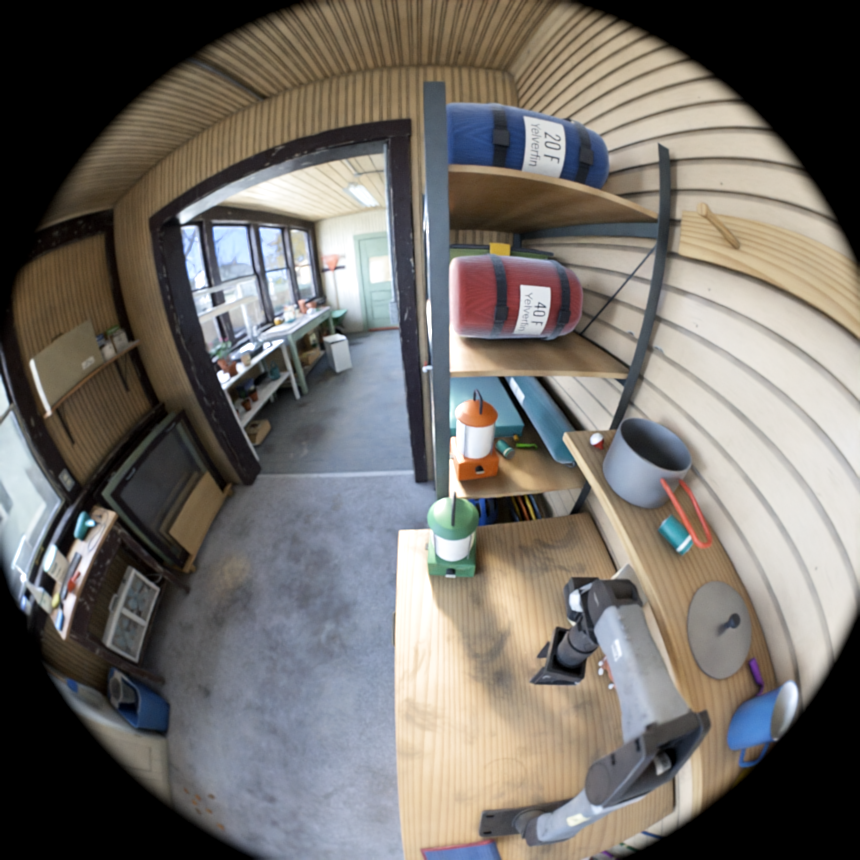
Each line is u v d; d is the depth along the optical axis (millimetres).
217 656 859
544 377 1027
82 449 642
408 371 1452
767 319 153
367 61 324
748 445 225
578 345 602
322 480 2025
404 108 593
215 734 465
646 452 422
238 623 1061
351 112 574
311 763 523
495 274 466
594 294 611
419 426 1686
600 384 653
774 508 164
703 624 175
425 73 443
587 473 430
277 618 1139
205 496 1528
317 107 514
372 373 3648
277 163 685
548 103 399
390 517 1749
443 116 194
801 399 118
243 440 1879
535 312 502
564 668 320
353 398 3083
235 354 2391
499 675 402
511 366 476
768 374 173
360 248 4474
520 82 440
